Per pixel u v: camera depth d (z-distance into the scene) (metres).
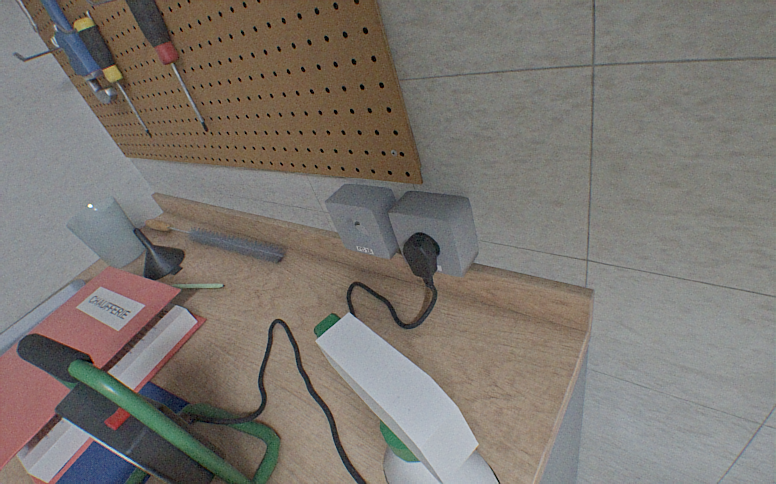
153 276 0.827
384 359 0.185
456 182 0.433
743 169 0.266
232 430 0.485
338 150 0.476
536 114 0.330
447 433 0.166
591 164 0.331
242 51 0.454
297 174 0.606
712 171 0.279
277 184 0.662
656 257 0.352
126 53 0.616
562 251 0.412
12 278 0.872
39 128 0.864
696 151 0.277
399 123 0.394
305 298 0.640
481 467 0.236
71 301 0.707
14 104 0.817
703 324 0.368
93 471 0.490
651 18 0.241
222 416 0.486
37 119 0.857
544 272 0.447
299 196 0.647
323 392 0.491
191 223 0.998
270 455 0.428
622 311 0.418
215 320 0.664
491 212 0.433
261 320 0.630
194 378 0.573
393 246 0.527
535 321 0.481
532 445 0.374
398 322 0.535
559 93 0.307
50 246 0.924
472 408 0.420
